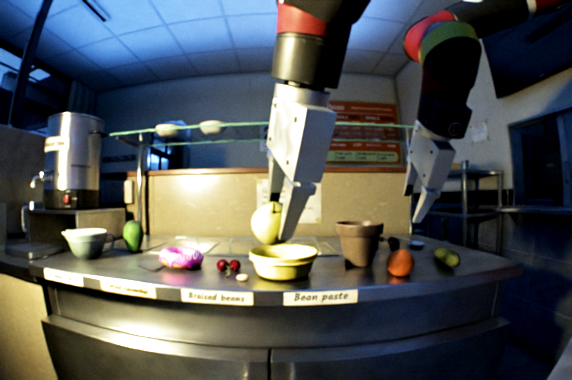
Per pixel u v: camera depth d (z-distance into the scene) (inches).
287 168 11.09
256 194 40.18
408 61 103.68
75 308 19.28
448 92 12.17
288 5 8.38
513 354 37.32
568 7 20.15
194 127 30.93
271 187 15.08
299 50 9.06
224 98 126.53
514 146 49.93
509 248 50.79
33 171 37.62
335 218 39.53
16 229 33.04
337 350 17.43
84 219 28.34
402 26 78.23
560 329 28.68
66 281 17.07
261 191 40.09
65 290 19.36
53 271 17.16
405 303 17.88
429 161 15.04
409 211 36.78
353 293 15.98
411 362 15.86
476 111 63.74
